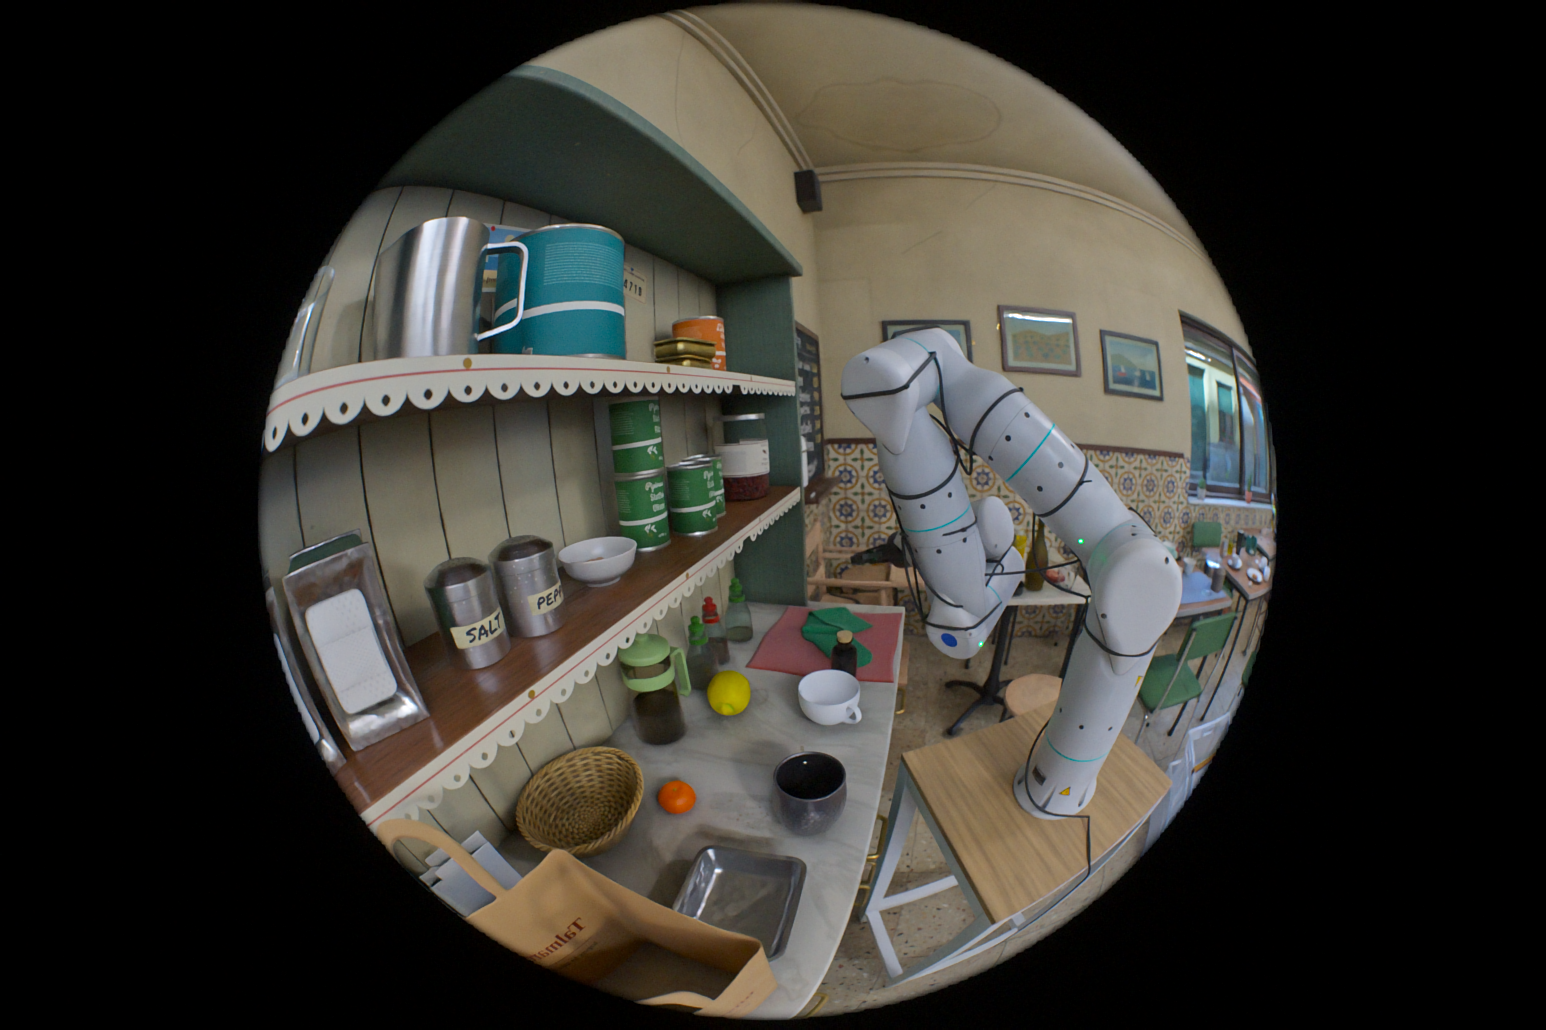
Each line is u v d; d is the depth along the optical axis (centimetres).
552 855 19.6
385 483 29.7
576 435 58.3
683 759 59.2
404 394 18.0
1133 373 173.1
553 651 33.7
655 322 75.6
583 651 34.7
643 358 73.0
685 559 57.0
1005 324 195.7
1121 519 40.4
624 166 37.8
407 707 20.2
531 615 35.3
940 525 53.9
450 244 21.5
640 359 72.2
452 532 38.5
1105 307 170.4
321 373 11.1
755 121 123.1
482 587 30.0
